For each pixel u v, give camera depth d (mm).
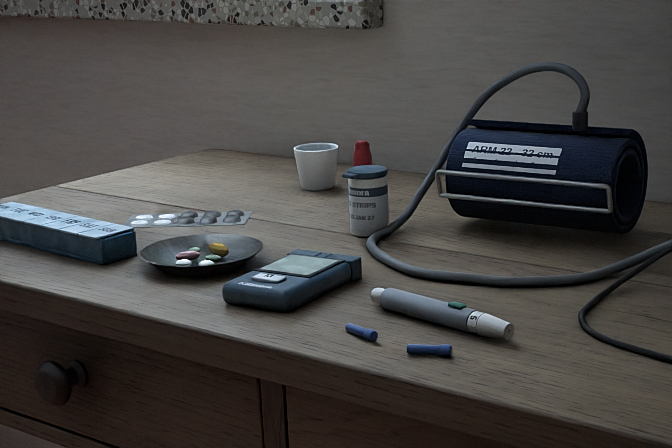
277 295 868
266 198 1208
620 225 1020
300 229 1090
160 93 1550
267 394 872
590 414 683
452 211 1127
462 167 1045
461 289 906
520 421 698
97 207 1202
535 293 890
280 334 830
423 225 1084
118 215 1168
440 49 1280
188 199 1218
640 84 1152
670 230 1034
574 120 1015
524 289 900
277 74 1424
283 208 1166
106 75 1605
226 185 1270
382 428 812
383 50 1325
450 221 1093
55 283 965
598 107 1183
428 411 738
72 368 994
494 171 1030
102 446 1003
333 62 1370
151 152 1582
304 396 850
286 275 901
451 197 1049
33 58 1689
